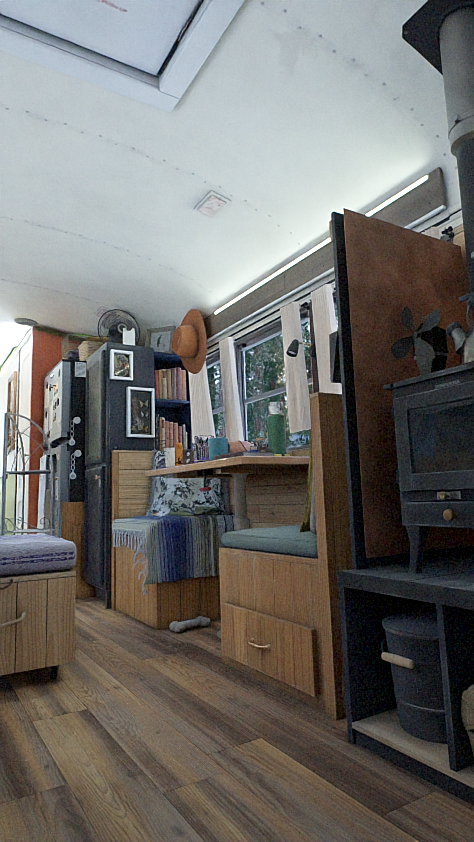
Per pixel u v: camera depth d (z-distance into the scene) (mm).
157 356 3446
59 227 2664
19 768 1224
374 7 1460
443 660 1084
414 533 1286
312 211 2277
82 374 3615
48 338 4103
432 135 1789
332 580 1482
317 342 2343
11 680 1840
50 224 2636
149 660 2016
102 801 1078
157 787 1123
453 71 1417
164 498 3080
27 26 1556
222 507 2988
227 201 2338
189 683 1750
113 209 2494
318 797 1066
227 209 2403
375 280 1519
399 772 1150
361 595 1363
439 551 1540
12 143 2039
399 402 1314
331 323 2262
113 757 1261
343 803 1042
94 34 1576
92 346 3710
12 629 1735
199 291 3133
